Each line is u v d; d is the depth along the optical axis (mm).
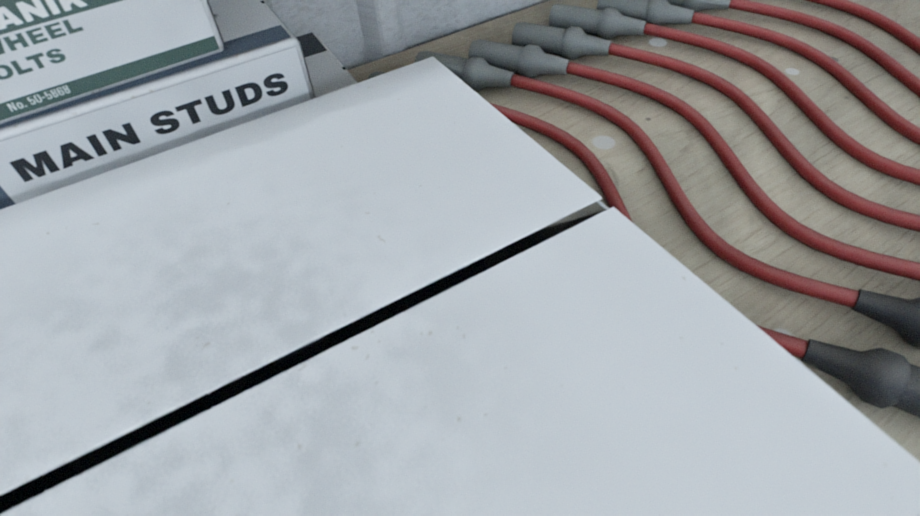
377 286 188
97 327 184
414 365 166
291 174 230
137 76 264
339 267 194
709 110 390
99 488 148
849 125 370
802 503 134
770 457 142
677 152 362
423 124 248
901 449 141
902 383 227
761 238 309
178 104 273
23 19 228
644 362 162
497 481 142
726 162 347
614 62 440
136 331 181
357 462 148
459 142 237
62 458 154
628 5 466
